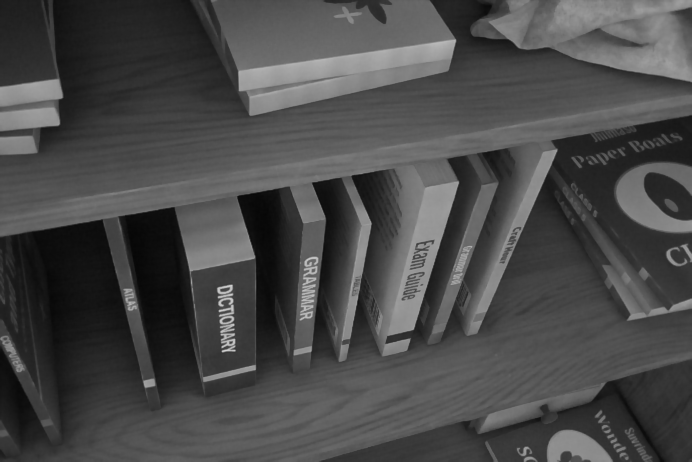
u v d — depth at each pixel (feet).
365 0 1.426
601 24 1.508
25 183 1.188
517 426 3.901
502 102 1.417
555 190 2.765
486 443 3.798
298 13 1.381
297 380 2.213
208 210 1.782
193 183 1.230
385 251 2.054
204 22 1.454
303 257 1.779
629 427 3.914
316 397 2.185
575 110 1.421
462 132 1.355
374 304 2.254
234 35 1.323
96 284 2.360
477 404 2.218
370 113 1.365
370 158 1.321
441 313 2.189
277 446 2.082
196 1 1.468
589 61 1.507
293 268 1.885
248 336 1.964
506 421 3.818
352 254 1.878
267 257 2.248
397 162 1.353
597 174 2.705
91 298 2.327
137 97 1.335
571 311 2.461
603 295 2.514
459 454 3.776
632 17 1.502
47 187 1.187
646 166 2.754
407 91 1.413
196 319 1.826
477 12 1.594
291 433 2.109
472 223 1.866
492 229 2.044
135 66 1.386
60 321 2.267
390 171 1.892
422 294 2.066
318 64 1.311
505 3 1.548
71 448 2.029
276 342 2.287
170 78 1.375
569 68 1.501
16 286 1.787
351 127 1.337
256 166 1.256
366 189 2.113
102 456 2.022
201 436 2.081
